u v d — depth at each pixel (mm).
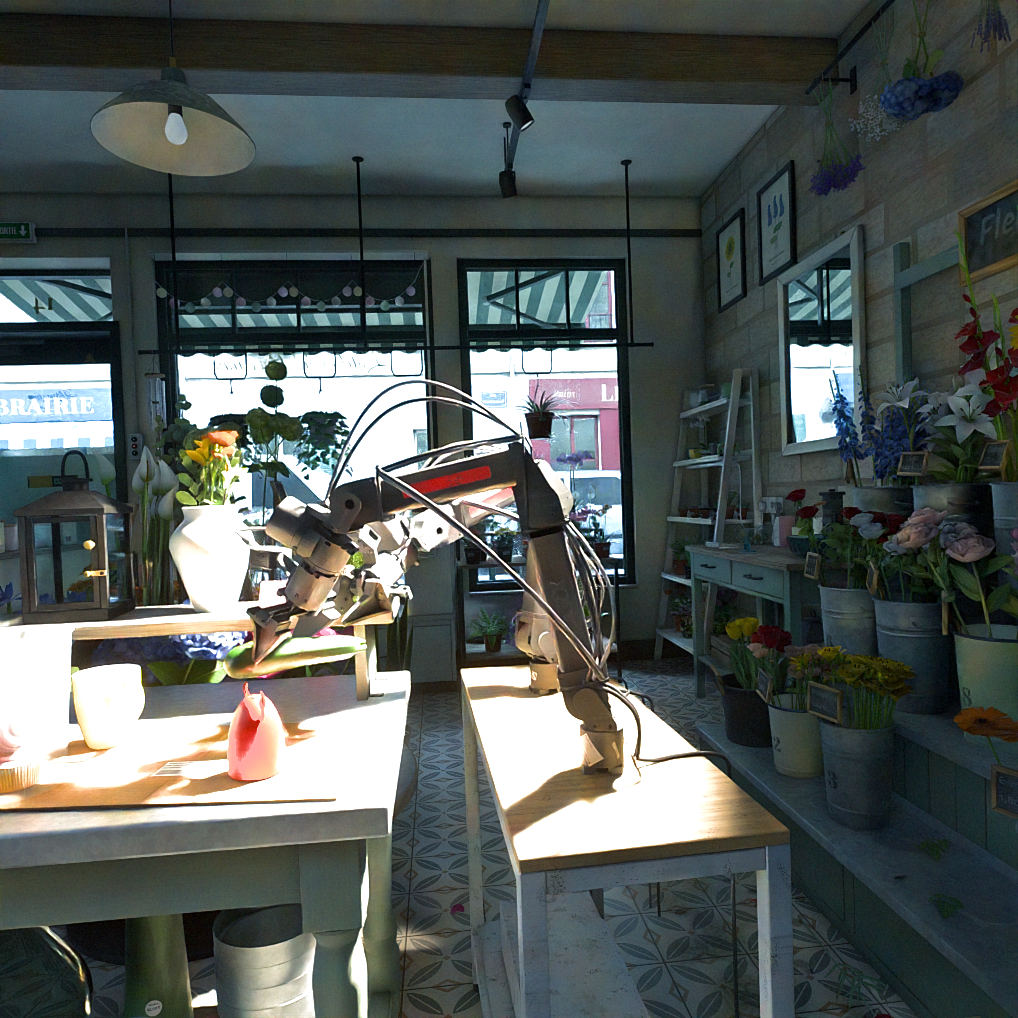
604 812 851
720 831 793
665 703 3725
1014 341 1505
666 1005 1532
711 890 1966
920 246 2630
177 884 870
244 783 897
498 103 3505
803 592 2769
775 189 3670
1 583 2262
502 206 4582
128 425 4376
